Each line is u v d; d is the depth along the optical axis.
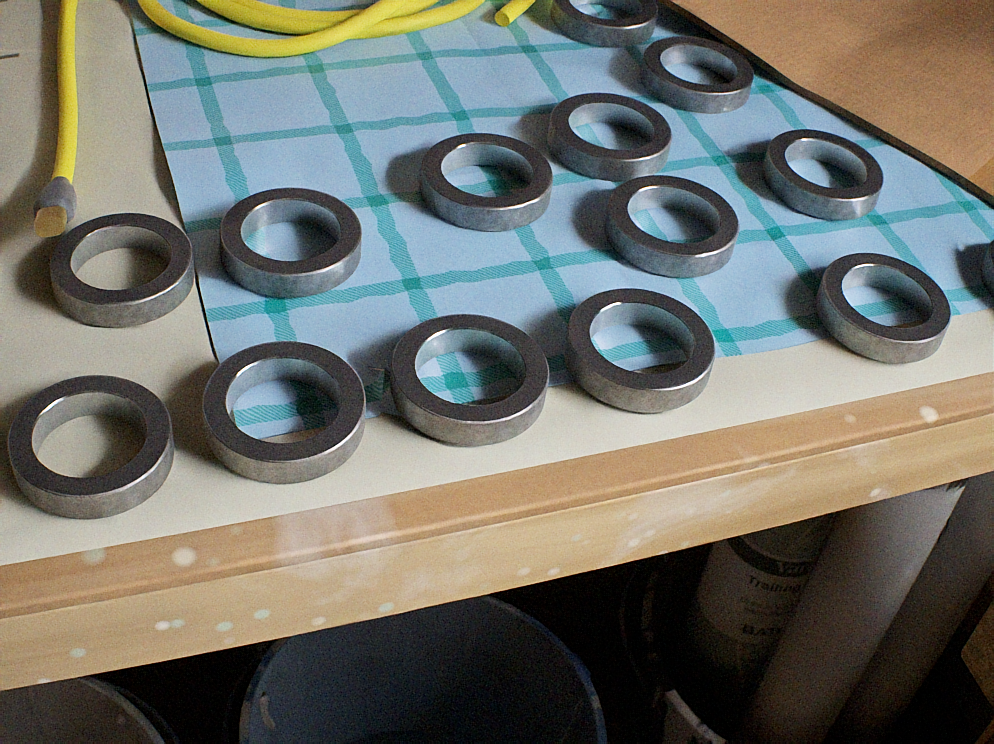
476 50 0.575
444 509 0.386
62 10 0.560
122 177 0.485
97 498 0.362
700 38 0.584
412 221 0.481
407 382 0.405
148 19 0.571
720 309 0.463
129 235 0.451
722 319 0.459
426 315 0.445
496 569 0.409
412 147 0.514
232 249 0.442
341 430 0.388
